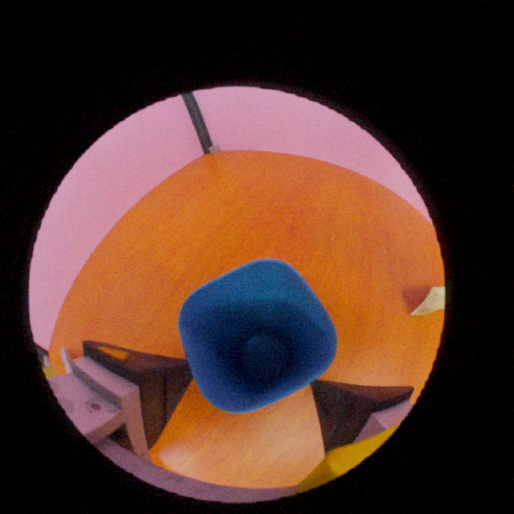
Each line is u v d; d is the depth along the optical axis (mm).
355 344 146
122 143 233
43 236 166
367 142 175
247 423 135
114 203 336
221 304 107
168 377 53
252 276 98
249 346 167
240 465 111
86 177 212
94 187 255
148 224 312
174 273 232
